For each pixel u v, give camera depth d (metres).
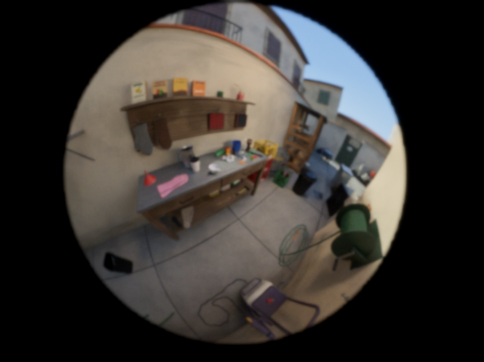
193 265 0.796
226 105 0.976
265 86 1.125
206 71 0.614
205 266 0.816
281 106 1.650
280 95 1.437
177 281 0.578
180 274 0.662
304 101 2.237
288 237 1.177
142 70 0.279
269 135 1.946
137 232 0.881
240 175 1.129
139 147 0.619
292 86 1.478
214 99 0.774
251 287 0.517
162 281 0.511
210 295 0.528
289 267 0.806
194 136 0.964
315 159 3.961
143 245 0.778
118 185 0.583
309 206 1.667
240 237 1.185
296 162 2.618
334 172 3.181
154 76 0.383
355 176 3.332
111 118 0.313
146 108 0.497
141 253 0.678
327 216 1.429
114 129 0.377
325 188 2.190
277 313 0.251
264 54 1.773
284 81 1.262
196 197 0.844
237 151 1.299
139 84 0.303
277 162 2.089
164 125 0.660
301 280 0.514
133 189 0.740
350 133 4.052
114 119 0.340
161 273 0.589
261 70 0.901
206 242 1.074
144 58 0.215
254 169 1.276
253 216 1.477
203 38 0.333
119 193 0.613
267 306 0.270
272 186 2.095
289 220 1.423
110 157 0.436
